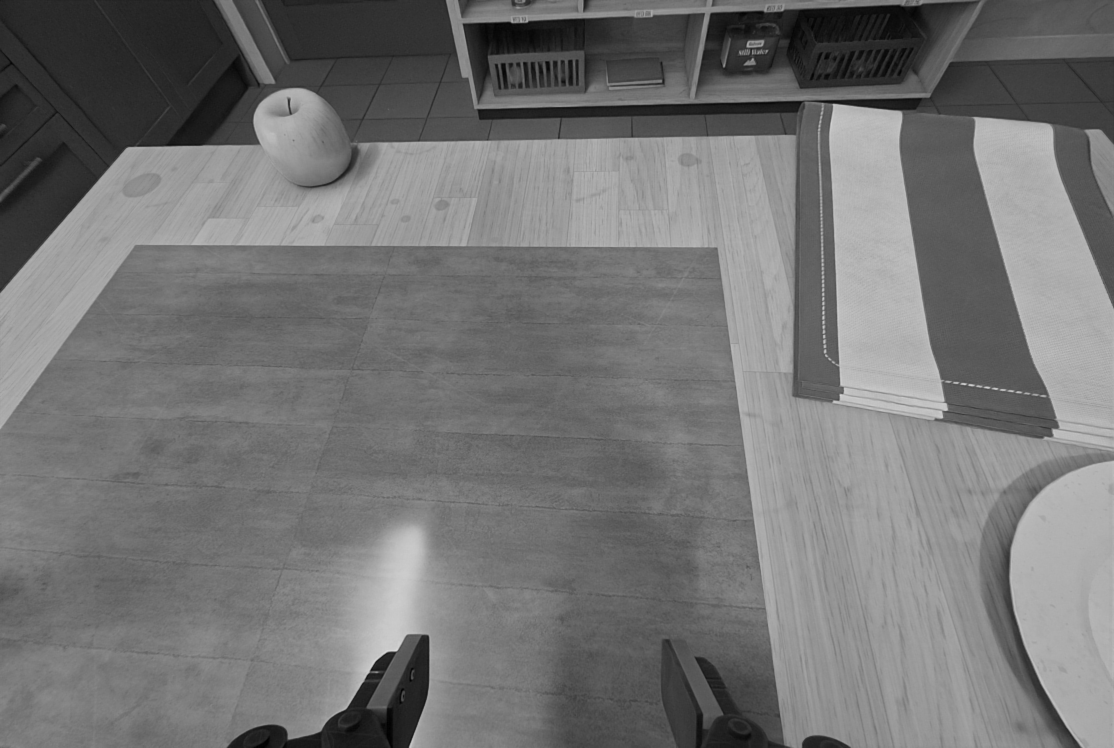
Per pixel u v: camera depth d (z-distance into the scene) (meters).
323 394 0.341
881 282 0.347
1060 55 2.055
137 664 0.260
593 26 2.096
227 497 0.306
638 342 0.345
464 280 0.388
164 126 1.921
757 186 0.423
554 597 0.262
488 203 0.436
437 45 2.422
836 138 0.431
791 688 0.234
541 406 0.324
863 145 0.426
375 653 0.254
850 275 0.349
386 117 2.200
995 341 0.316
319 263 0.410
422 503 0.295
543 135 2.042
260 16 2.329
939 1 1.615
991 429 0.292
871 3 1.634
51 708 0.252
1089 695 0.212
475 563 0.274
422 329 0.365
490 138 2.058
